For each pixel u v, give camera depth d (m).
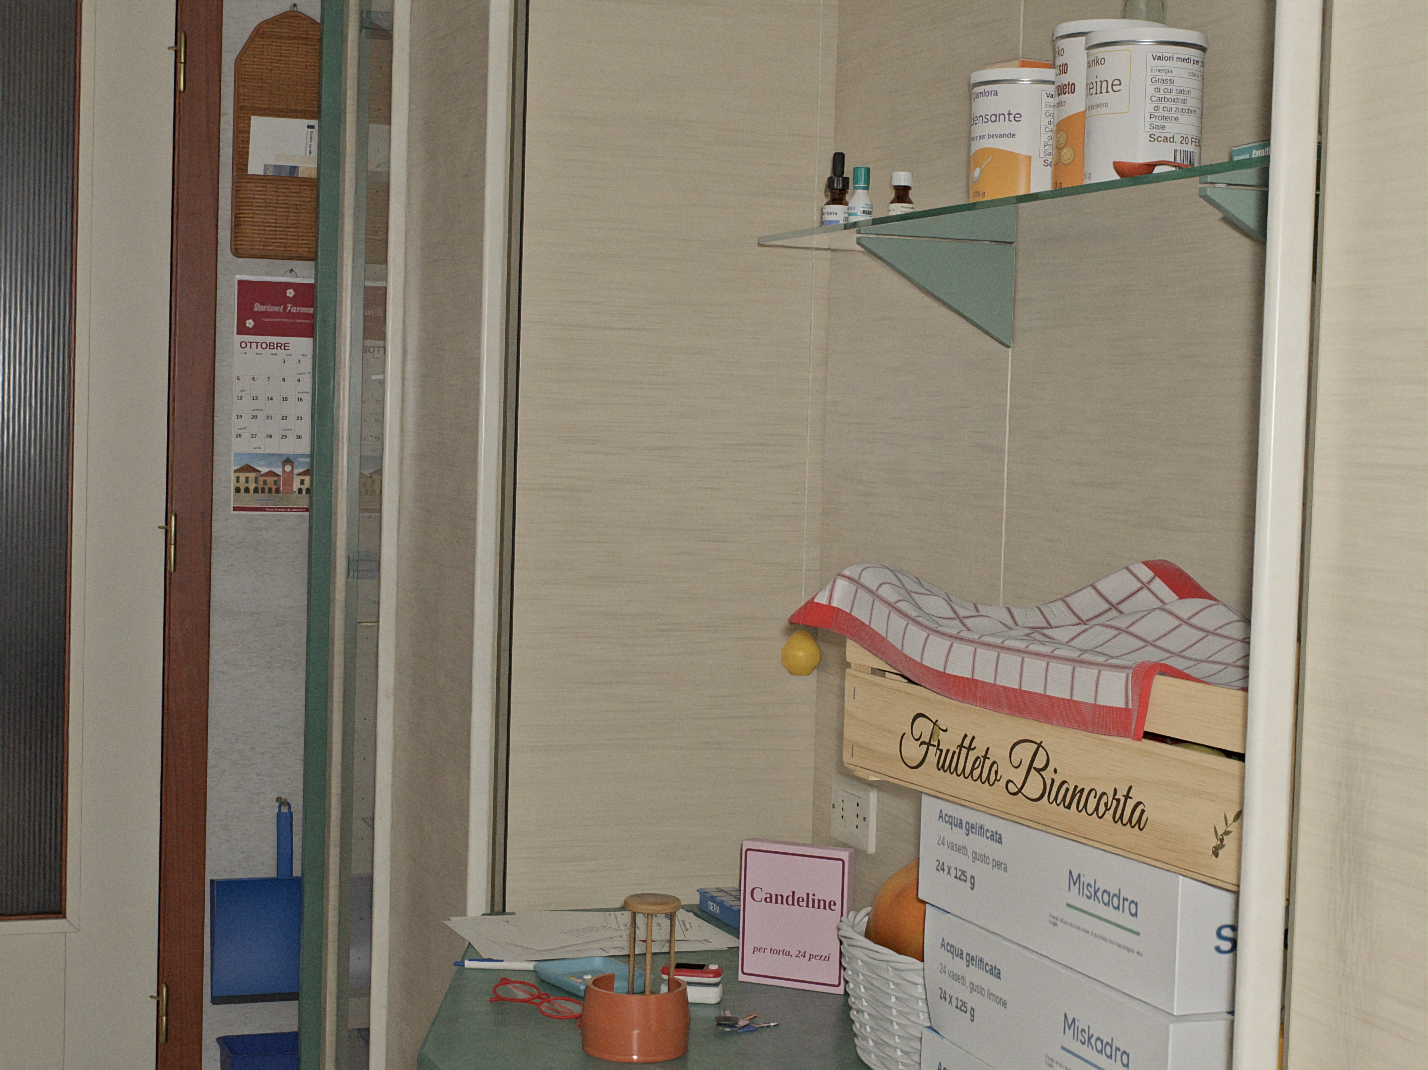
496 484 2.843
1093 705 1.633
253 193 3.880
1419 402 1.182
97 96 3.839
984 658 1.771
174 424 3.893
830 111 2.956
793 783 2.990
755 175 2.928
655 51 2.876
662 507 2.911
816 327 2.966
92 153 3.837
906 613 1.878
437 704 3.118
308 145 3.896
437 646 3.122
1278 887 1.282
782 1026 2.369
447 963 3.052
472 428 2.962
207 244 3.894
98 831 3.905
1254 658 1.275
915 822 2.710
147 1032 3.950
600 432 2.879
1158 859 1.581
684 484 2.919
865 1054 2.233
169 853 3.929
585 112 2.851
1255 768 1.275
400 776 3.319
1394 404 1.202
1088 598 2.071
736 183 2.920
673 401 2.908
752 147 2.924
